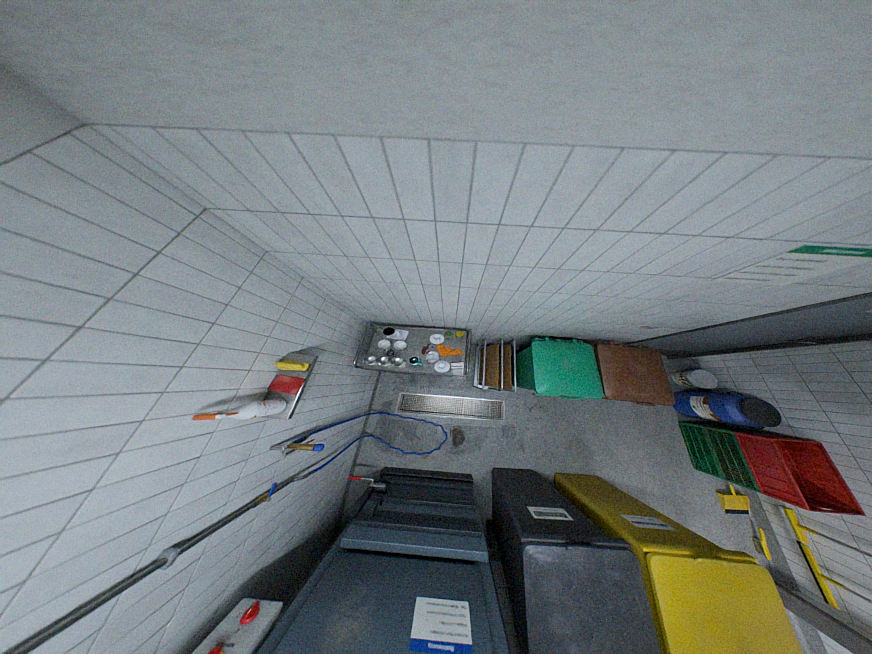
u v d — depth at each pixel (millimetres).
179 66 307
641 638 793
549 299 1022
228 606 808
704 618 817
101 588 483
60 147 373
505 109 328
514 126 349
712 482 1846
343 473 1655
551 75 288
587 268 738
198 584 691
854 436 1348
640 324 1286
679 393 2126
